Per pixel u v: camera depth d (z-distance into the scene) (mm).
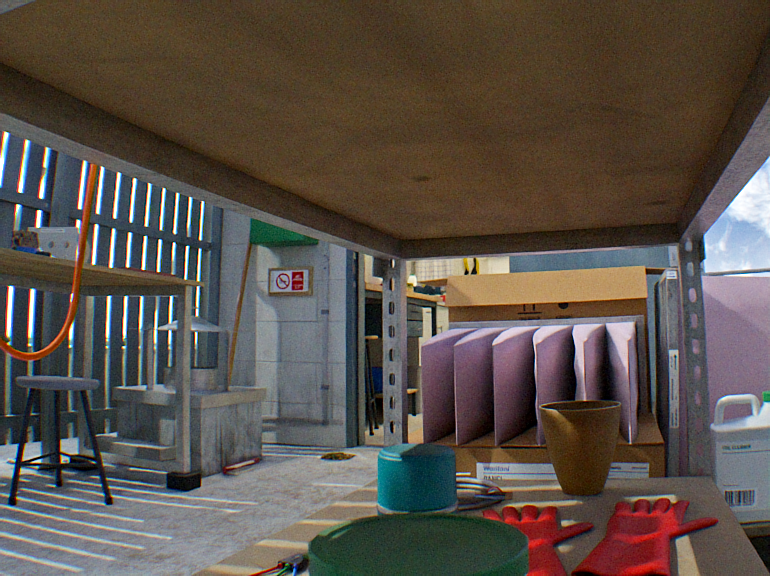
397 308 1322
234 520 1788
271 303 3461
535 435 1462
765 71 447
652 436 1350
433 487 450
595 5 398
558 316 1898
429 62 481
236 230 3615
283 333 3405
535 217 1127
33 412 2244
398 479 450
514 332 1603
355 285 3402
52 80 471
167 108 553
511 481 1170
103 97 516
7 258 1545
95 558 1306
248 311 3486
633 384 1362
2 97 428
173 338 3234
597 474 1028
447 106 576
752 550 675
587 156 746
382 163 758
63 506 1702
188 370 2251
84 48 422
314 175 806
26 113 453
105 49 427
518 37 442
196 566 1357
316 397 3282
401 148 700
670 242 1217
